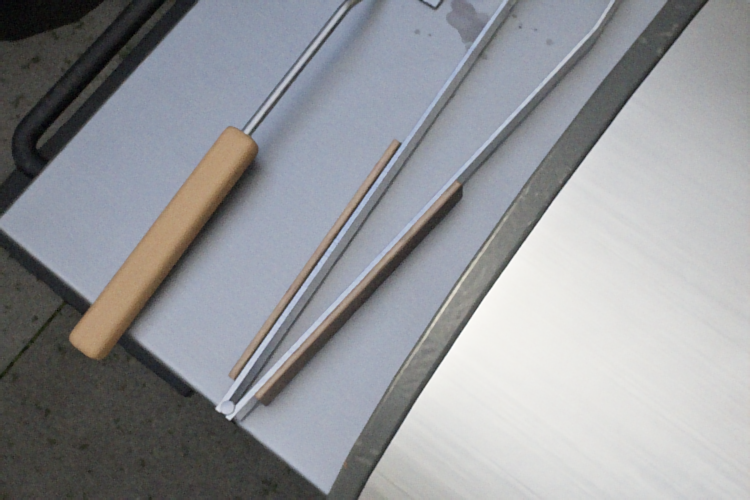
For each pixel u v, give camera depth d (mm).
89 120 708
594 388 403
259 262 665
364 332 645
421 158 679
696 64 425
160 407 1519
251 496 1467
